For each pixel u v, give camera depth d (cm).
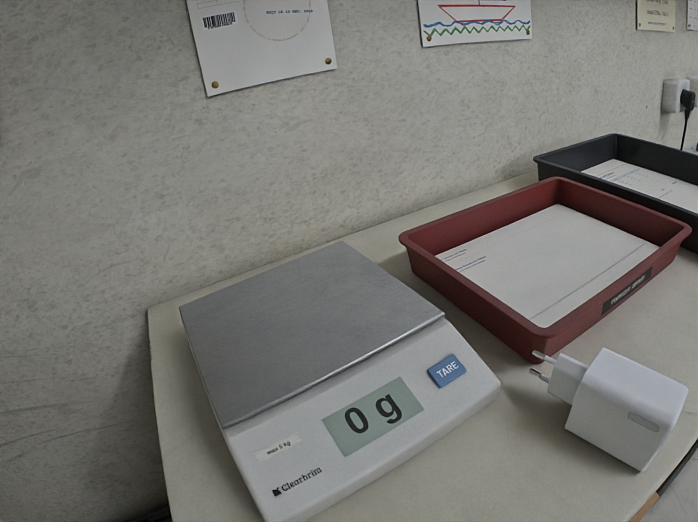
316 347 28.1
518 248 41.4
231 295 35.3
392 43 44.8
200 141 39.8
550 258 38.9
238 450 22.2
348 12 40.9
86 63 31.4
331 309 31.7
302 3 38.0
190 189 41.4
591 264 36.8
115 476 51.0
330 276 35.9
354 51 43.3
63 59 30.1
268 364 27.1
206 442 27.0
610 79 66.1
